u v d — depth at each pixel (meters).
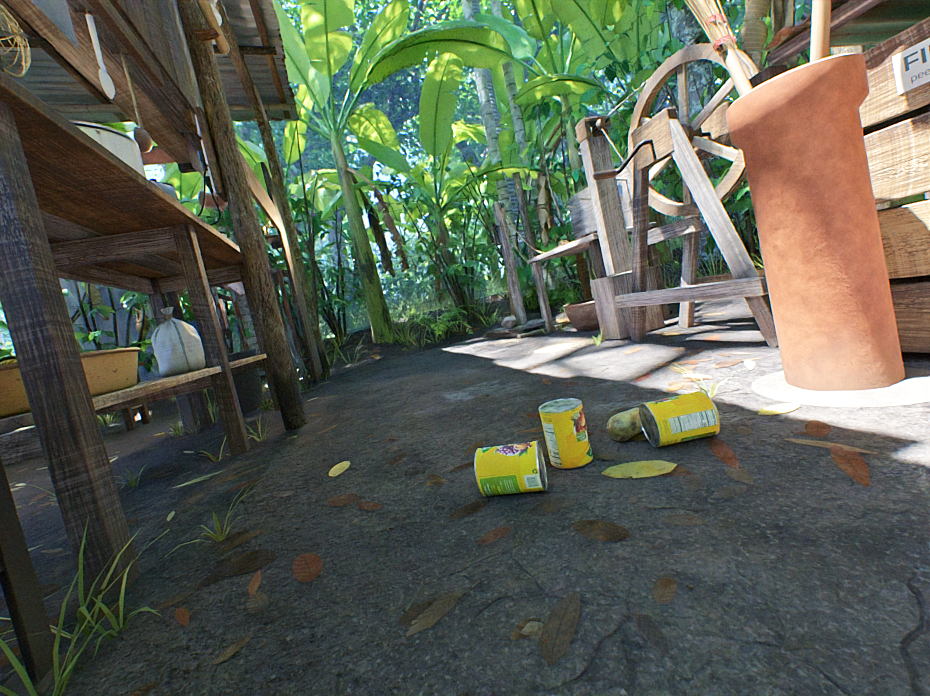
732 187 1.310
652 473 0.607
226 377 1.311
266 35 2.408
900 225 0.786
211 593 0.559
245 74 2.539
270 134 2.866
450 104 4.013
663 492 0.556
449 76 3.753
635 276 1.627
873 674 0.279
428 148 4.340
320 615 0.465
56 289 0.622
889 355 0.702
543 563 0.467
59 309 0.619
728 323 1.661
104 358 0.808
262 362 2.050
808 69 0.670
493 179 4.582
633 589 0.400
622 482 0.606
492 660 0.357
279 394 1.480
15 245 0.581
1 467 0.469
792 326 0.771
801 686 0.282
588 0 3.257
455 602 0.434
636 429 0.733
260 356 1.860
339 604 0.476
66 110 2.742
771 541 0.422
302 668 0.395
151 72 1.241
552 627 0.374
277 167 3.095
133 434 2.389
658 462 0.637
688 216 1.630
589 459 0.692
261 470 1.084
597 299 1.937
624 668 0.323
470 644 0.379
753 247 2.424
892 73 0.749
